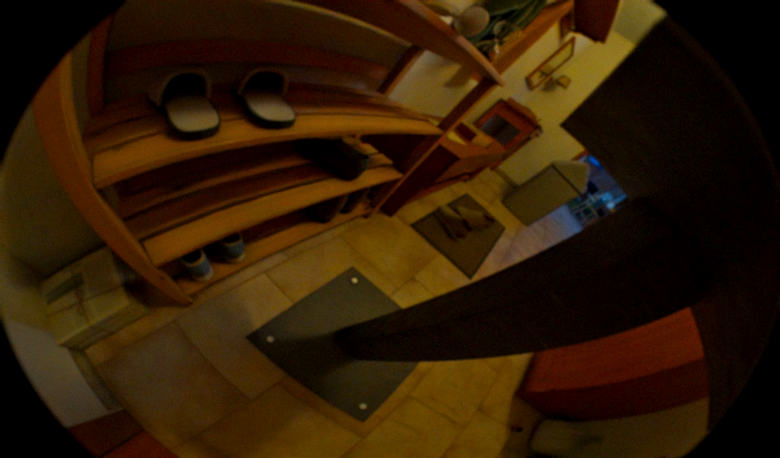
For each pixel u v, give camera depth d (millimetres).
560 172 1444
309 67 398
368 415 492
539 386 676
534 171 2203
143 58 103
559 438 479
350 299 721
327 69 437
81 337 172
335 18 266
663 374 273
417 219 1162
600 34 402
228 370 425
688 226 59
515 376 821
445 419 573
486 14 139
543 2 230
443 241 1142
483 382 738
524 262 254
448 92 898
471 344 262
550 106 1666
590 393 492
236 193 420
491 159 1302
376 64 480
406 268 931
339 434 426
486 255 1259
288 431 377
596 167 6480
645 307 111
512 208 1862
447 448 485
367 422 484
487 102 1276
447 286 975
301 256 748
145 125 150
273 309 598
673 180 50
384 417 514
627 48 615
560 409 629
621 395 399
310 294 669
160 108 161
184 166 383
